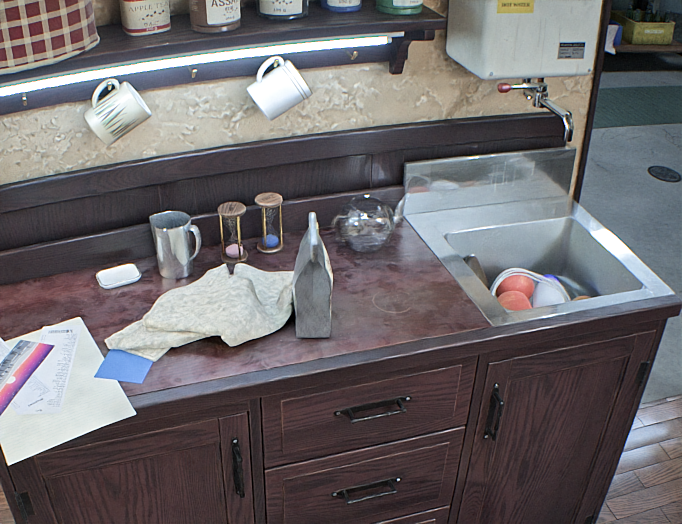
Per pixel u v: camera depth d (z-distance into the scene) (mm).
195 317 1392
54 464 1360
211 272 1534
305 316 1363
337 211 1644
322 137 1540
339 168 1610
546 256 1739
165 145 1495
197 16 1212
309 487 1552
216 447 1432
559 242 1721
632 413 1669
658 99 4443
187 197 1571
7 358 1393
